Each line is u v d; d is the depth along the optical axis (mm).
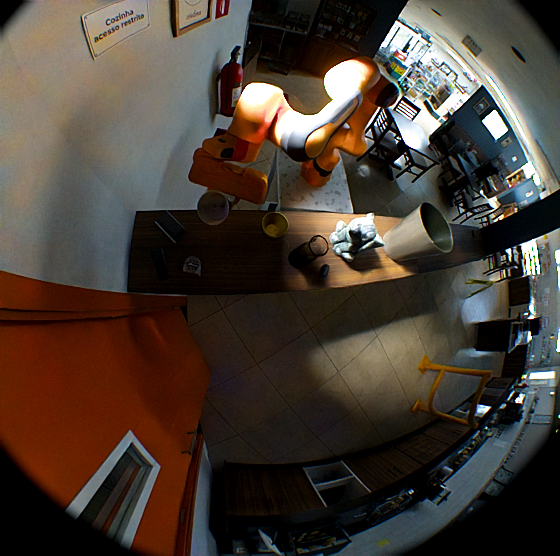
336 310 1799
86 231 379
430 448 855
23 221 156
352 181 2345
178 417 537
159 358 720
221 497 648
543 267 2179
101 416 213
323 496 686
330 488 731
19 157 119
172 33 394
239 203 1934
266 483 797
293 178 1057
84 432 130
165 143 768
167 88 582
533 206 603
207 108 1106
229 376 1425
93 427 164
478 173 2078
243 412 1325
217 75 1005
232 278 703
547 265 2023
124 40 237
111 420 233
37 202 192
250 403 1369
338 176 1135
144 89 454
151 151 675
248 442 1206
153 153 697
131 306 602
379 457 1038
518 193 3190
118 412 279
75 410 153
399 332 1855
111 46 213
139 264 641
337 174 1138
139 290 613
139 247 659
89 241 394
